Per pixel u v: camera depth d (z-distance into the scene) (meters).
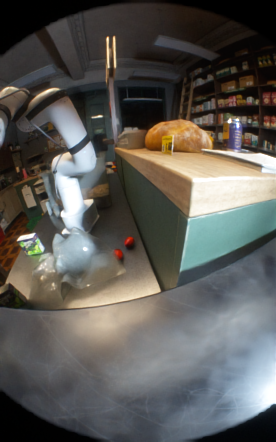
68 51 0.833
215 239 0.139
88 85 2.362
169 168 0.126
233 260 0.190
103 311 0.098
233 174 0.108
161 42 0.798
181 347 0.070
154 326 0.087
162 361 0.062
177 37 1.003
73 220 0.427
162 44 0.851
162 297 0.109
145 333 0.082
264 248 0.138
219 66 1.119
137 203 0.394
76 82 2.176
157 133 0.291
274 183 0.123
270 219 0.167
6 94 0.085
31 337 0.064
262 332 0.060
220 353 0.059
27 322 0.075
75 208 0.431
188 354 0.064
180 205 0.119
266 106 0.895
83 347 0.069
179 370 0.054
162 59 2.104
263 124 1.138
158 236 0.234
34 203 1.858
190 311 0.094
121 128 3.538
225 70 1.060
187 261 0.146
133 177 0.372
